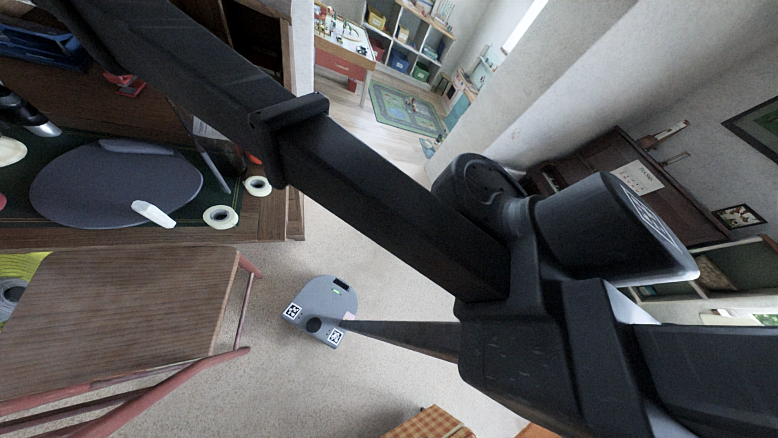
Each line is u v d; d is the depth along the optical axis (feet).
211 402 2.443
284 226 1.494
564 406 0.261
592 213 0.362
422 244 0.381
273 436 2.533
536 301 0.331
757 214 3.541
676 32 2.960
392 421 3.154
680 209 3.900
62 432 0.837
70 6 0.322
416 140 7.743
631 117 4.681
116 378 1.822
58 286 1.500
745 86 3.748
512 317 0.373
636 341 0.278
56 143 1.139
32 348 1.333
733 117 3.829
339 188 0.364
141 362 1.503
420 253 0.410
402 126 7.752
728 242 3.631
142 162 1.265
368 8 7.528
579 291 0.340
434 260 0.406
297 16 1.965
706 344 0.233
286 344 3.028
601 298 0.307
